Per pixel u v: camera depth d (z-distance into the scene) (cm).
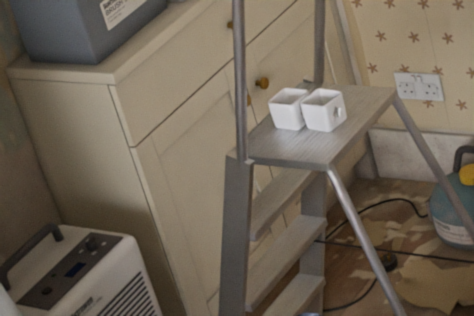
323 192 332.5
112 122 329.1
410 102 403.3
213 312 361.0
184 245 348.7
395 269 379.9
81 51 326.4
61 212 359.3
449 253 379.7
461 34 380.5
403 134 409.2
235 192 295.6
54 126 341.6
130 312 320.3
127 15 333.3
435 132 403.6
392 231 396.1
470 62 384.0
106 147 335.3
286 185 315.4
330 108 288.6
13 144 345.1
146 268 352.7
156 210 338.5
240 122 283.8
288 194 311.8
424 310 360.5
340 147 283.8
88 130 335.4
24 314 303.0
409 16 386.7
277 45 376.4
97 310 310.7
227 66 357.4
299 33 384.6
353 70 408.6
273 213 307.0
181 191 347.1
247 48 363.9
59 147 345.1
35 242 318.1
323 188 331.5
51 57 333.4
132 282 320.0
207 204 356.3
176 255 346.3
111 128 330.4
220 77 355.3
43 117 342.1
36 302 304.3
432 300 362.3
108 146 334.6
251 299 315.2
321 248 344.9
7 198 344.9
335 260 391.3
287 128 296.0
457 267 373.1
